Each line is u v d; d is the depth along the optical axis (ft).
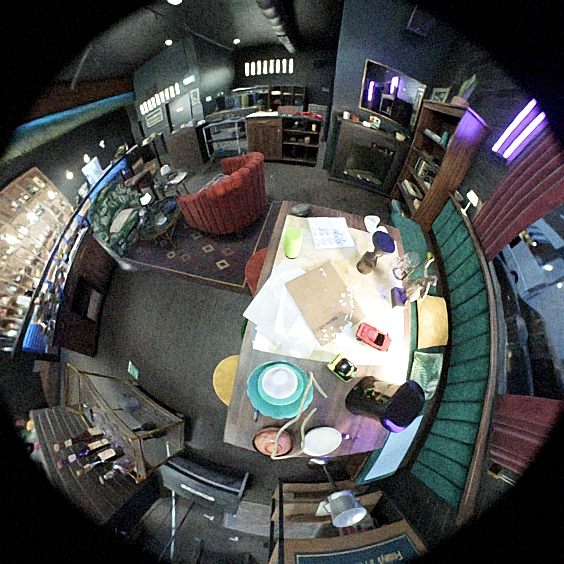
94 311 3.671
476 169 1.094
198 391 3.641
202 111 6.881
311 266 2.412
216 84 5.204
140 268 5.164
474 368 1.235
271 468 2.552
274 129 5.799
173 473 1.036
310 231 2.669
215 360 4.064
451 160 1.732
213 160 7.990
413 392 0.945
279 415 1.367
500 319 0.938
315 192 6.743
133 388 2.790
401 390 0.972
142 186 5.434
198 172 7.770
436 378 2.084
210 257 5.318
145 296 4.710
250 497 1.541
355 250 2.546
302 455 1.315
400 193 5.818
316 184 7.015
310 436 1.423
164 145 9.518
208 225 4.493
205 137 6.308
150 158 10.586
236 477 1.926
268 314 2.123
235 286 4.928
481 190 1.239
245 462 2.629
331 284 2.288
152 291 4.798
